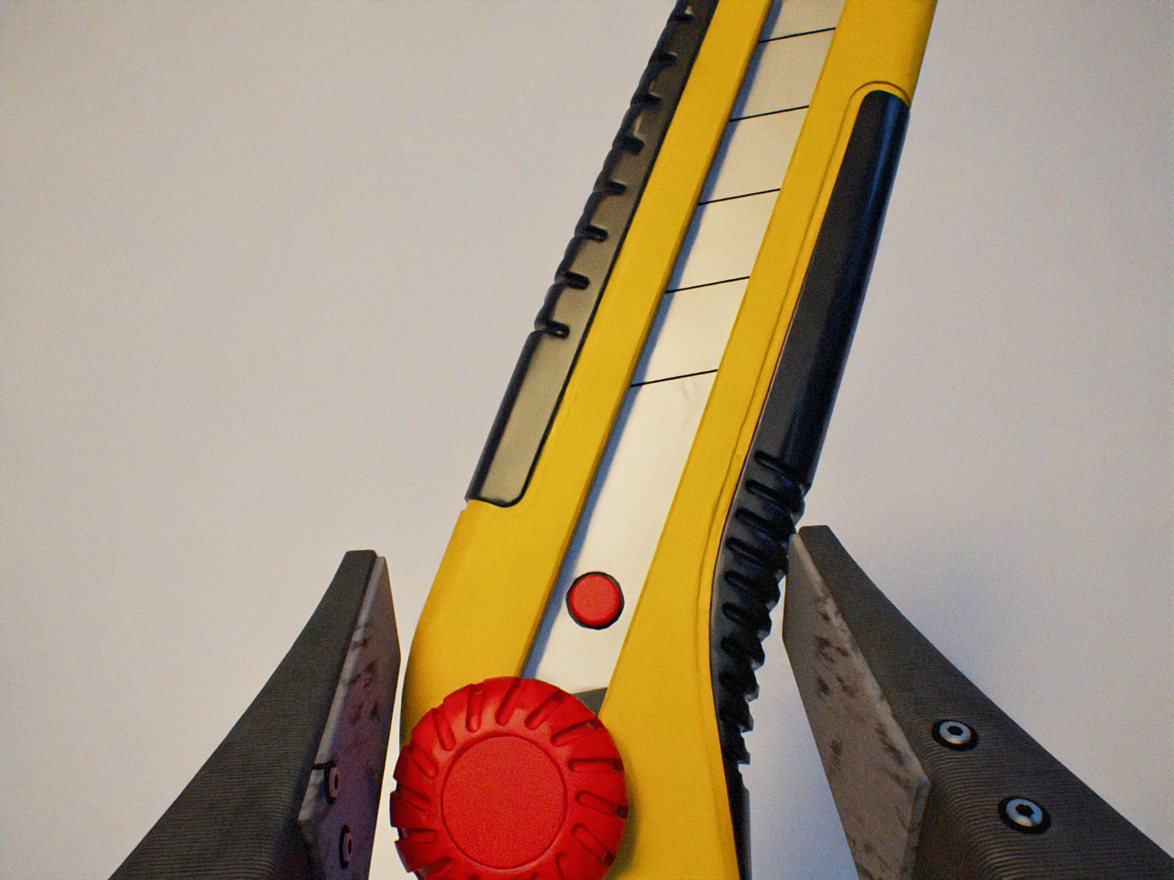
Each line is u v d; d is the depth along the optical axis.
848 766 0.095
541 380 0.121
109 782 0.325
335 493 0.371
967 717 0.081
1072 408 0.365
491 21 0.493
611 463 0.122
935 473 0.356
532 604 0.112
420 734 0.101
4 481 0.384
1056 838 0.069
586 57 0.475
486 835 0.096
